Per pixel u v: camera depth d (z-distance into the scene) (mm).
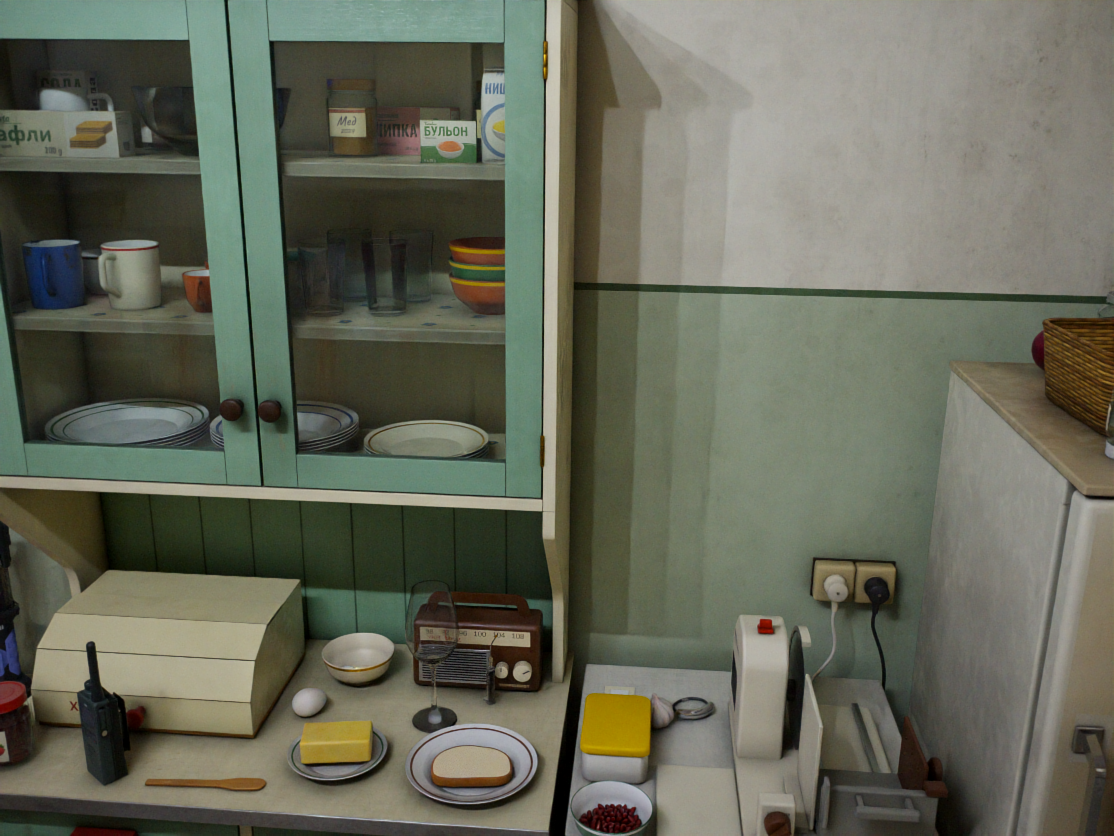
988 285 1642
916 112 1578
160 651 1614
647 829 1442
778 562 1808
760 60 1576
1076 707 1179
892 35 1550
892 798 1357
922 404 1706
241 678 1593
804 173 1618
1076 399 1316
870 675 1855
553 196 1363
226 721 1597
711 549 1812
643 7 1569
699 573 1827
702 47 1578
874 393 1708
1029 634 1253
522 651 1717
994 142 1581
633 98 1608
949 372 1687
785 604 1830
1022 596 1281
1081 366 1293
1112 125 1559
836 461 1747
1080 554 1129
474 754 1551
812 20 1554
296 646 1793
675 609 1851
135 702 1602
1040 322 1652
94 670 1456
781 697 1531
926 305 1660
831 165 1611
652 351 1720
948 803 1547
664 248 1670
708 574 1826
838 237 1641
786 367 1708
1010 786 1297
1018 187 1596
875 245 1640
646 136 1622
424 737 1587
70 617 1665
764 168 1621
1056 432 1276
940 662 1614
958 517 1550
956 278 1644
